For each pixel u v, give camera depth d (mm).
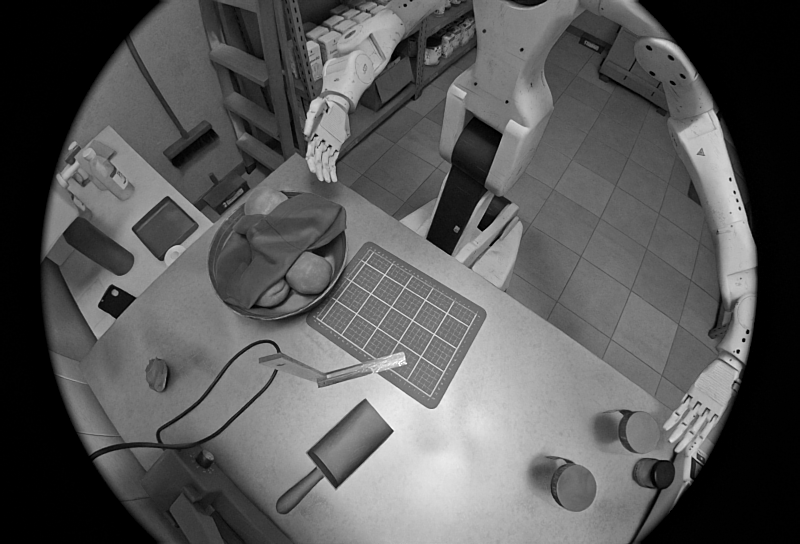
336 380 555
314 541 455
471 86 597
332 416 537
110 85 1006
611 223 1800
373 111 1996
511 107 567
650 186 1936
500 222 1214
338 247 603
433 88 2259
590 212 1827
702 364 1451
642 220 1818
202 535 349
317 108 561
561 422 537
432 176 1908
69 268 812
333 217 569
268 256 542
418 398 550
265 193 544
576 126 2142
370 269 651
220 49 1250
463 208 871
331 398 549
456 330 601
